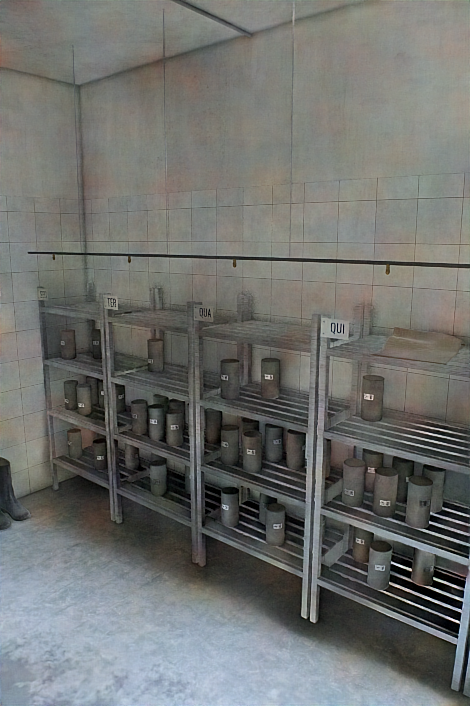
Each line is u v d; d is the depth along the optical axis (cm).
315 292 275.9
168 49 299.3
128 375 329.3
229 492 291.2
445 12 214.6
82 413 366.2
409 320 246.6
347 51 244.1
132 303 368.4
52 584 279.8
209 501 351.1
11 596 269.1
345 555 267.9
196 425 282.2
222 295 315.9
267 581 284.8
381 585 237.8
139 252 355.8
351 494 239.2
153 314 325.8
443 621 217.4
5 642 236.8
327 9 244.5
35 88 344.8
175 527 339.1
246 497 323.9
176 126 318.0
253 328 275.5
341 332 218.9
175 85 313.4
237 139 291.5
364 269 256.7
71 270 385.9
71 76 347.5
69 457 384.9
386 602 230.1
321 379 229.0
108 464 339.2
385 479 227.4
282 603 266.9
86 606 263.1
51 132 358.6
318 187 265.1
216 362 327.4
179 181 323.4
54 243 372.1
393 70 232.4
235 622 253.1
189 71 305.1
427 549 209.9
